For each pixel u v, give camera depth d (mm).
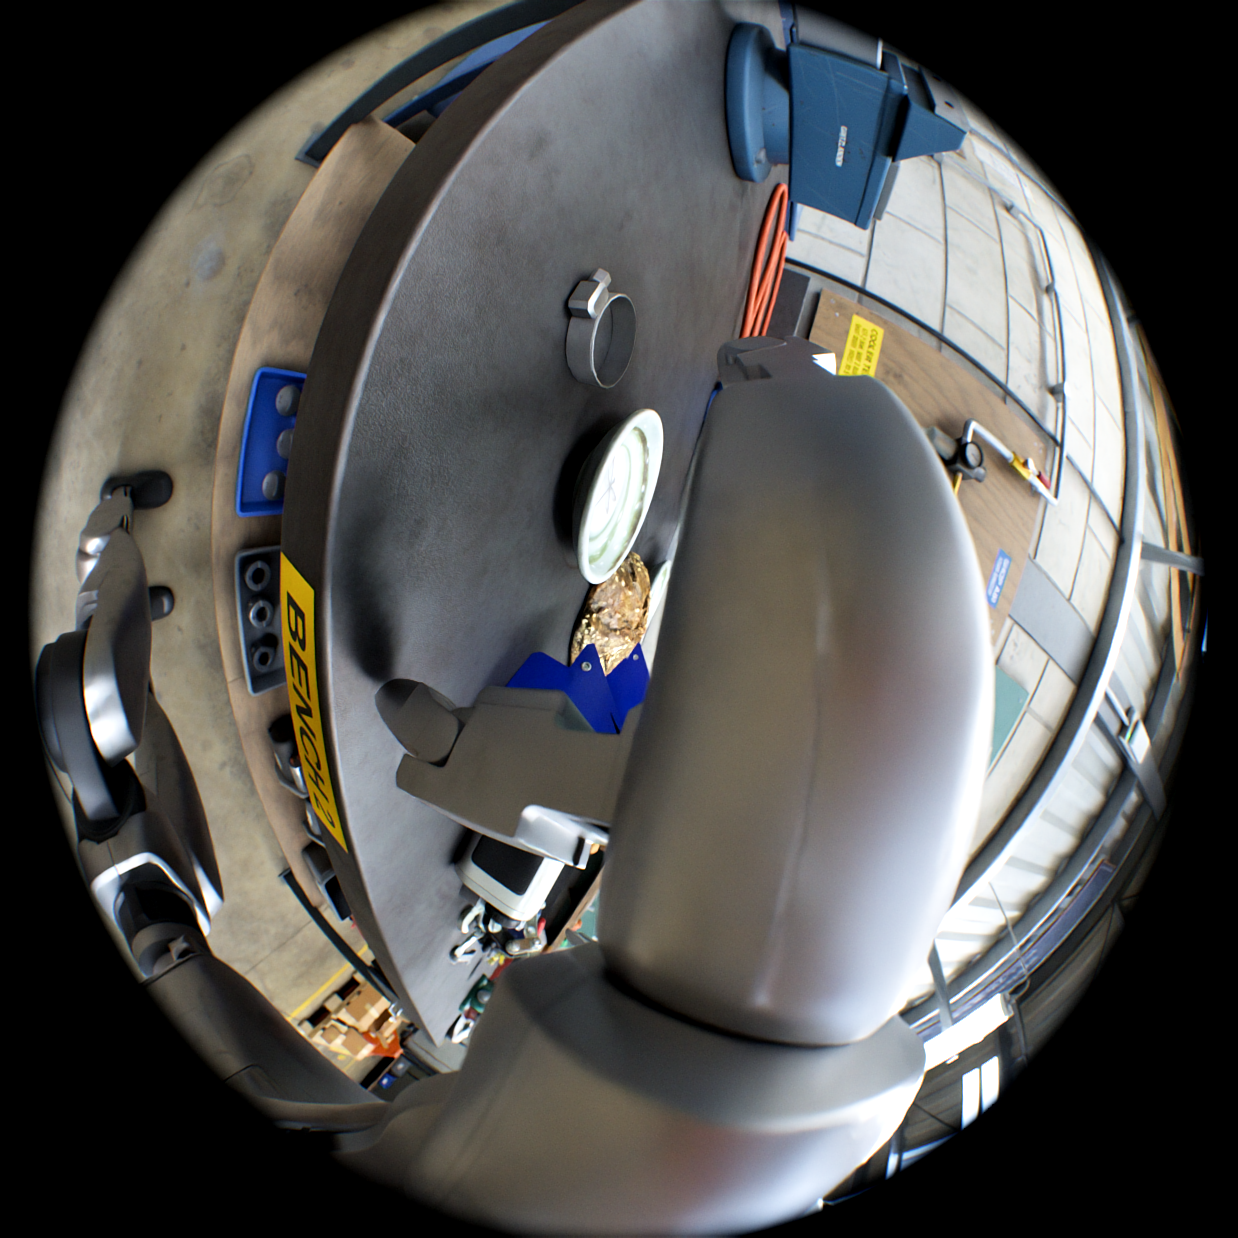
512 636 180
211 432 343
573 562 216
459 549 115
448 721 65
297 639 80
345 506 67
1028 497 408
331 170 166
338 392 57
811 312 544
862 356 514
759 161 122
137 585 103
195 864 112
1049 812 546
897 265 423
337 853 117
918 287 419
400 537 88
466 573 124
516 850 206
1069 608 392
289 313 305
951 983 714
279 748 547
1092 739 426
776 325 548
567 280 96
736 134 99
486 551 131
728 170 134
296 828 681
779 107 68
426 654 119
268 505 436
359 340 53
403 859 144
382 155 218
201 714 463
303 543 70
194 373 239
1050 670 438
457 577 120
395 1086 1652
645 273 134
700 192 127
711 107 74
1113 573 273
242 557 421
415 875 162
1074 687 393
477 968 541
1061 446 309
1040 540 420
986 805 548
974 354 406
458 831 203
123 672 65
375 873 122
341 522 68
